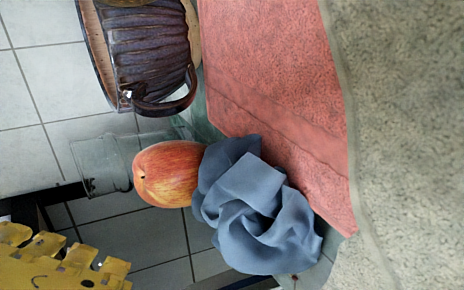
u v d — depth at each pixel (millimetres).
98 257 605
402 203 143
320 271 259
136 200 574
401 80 136
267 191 226
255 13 223
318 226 235
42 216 491
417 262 150
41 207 484
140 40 271
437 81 121
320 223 239
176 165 337
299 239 238
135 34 268
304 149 221
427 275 148
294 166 238
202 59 322
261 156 277
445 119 117
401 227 147
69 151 477
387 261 162
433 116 121
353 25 151
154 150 349
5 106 419
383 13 136
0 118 424
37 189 501
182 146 351
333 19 160
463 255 131
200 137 409
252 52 241
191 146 355
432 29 121
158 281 691
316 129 203
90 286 169
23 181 474
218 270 743
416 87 129
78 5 359
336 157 196
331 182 207
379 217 154
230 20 254
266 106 246
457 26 113
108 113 470
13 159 455
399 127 137
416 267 151
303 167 228
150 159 342
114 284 186
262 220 264
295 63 202
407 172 137
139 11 268
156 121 502
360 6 144
